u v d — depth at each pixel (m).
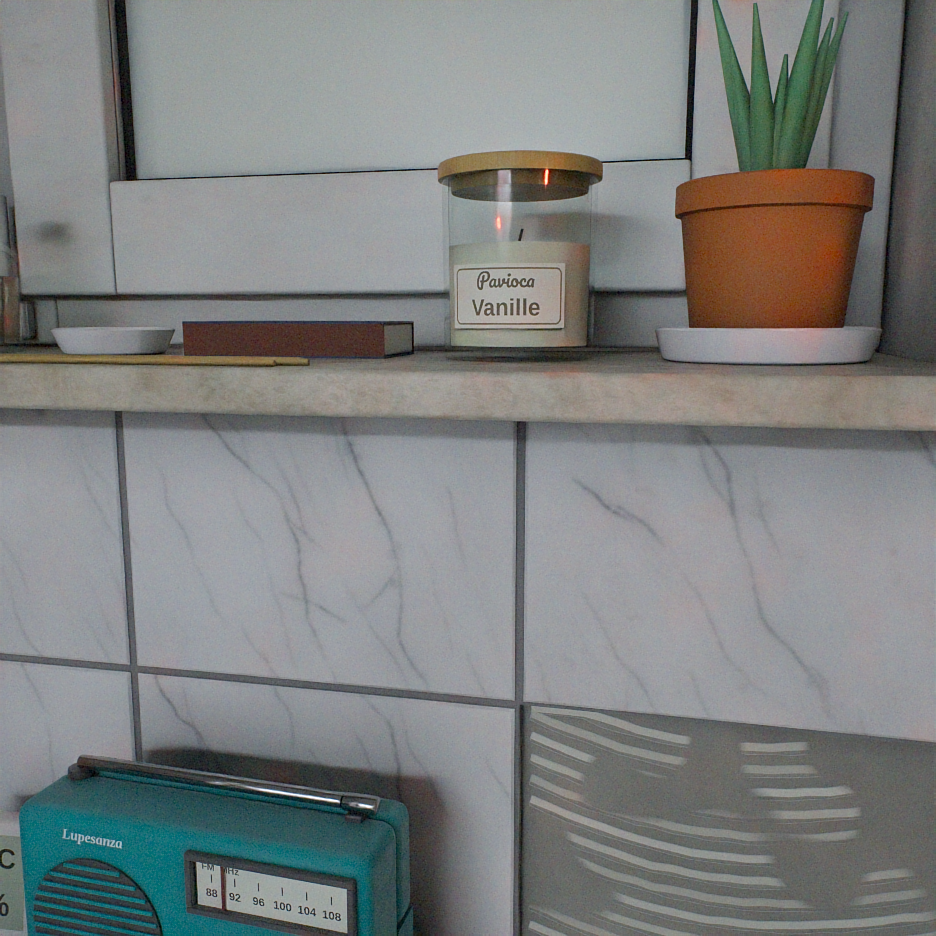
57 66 0.603
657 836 0.439
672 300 0.554
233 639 0.466
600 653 0.423
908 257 0.481
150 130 0.625
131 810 0.402
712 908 0.438
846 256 0.409
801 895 0.427
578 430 0.409
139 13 0.613
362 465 0.435
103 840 0.396
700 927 0.441
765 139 0.414
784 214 0.395
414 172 0.560
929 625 0.387
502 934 0.457
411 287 0.571
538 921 0.461
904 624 0.390
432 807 0.455
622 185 0.533
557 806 0.448
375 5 0.577
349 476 0.437
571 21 0.552
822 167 0.507
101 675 0.487
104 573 0.477
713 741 0.425
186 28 0.608
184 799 0.411
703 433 0.396
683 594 0.409
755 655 0.406
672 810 0.435
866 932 0.423
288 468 0.444
